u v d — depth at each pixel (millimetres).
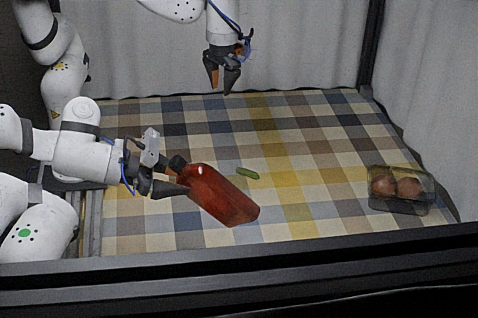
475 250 375
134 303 335
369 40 1910
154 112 1875
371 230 1443
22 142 1052
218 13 1205
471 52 1371
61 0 1703
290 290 351
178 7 1157
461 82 1433
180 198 1520
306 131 1814
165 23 1811
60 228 917
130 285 341
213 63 1337
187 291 339
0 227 899
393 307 355
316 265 361
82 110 1048
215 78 1365
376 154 1724
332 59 1981
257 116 1877
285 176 1616
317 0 1861
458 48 1443
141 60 1869
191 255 364
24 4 1212
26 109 2350
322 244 377
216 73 1359
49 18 1255
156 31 1826
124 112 1869
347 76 2050
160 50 1865
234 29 1237
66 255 1285
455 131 1498
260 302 366
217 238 1401
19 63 2221
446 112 1527
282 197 1540
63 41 1306
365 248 376
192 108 1904
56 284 350
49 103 1351
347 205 1522
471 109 1416
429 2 1572
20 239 860
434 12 1539
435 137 1601
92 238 1335
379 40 1921
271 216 1475
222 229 1428
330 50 1962
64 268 350
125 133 1767
